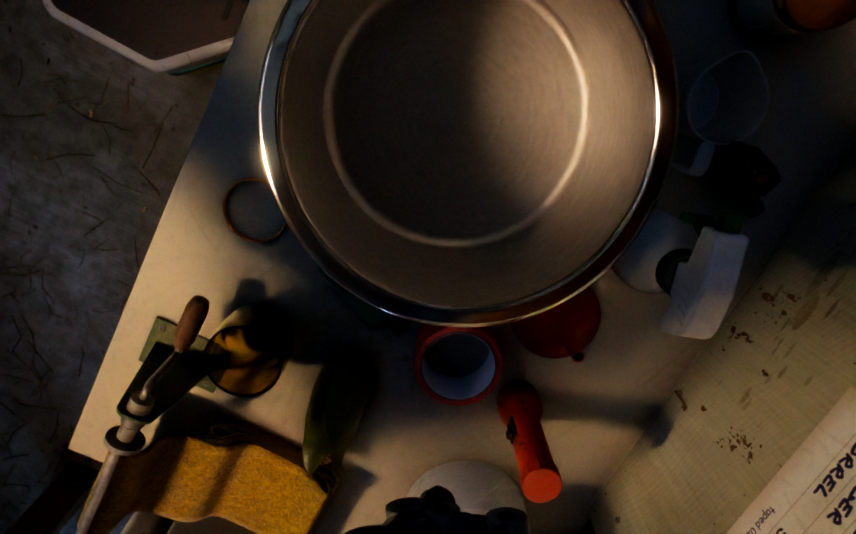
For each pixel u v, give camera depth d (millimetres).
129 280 1582
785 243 644
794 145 621
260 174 615
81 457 1735
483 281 532
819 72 599
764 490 520
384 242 580
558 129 608
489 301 485
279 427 706
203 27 1161
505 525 230
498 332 676
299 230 453
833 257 573
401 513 246
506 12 573
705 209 639
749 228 647
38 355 1640
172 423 701
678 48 589
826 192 623
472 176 621
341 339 674
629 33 435
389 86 591
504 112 602
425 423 710
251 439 682
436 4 570
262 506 701
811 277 586
